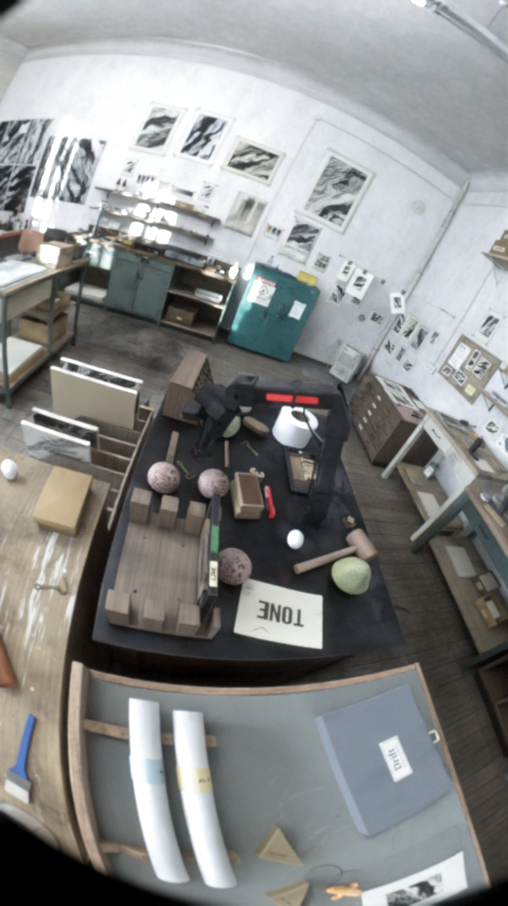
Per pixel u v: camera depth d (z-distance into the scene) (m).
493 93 1.381
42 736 0.152
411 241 4.016
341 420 0.706
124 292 3.172
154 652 0.423
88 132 2.173
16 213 2.387
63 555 0.473
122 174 2.726
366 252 4.036
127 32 1.128
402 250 4.083
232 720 0.369
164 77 2.000
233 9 1.011
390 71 1.738
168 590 0.538
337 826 0.192
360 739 0.377
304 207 3.537
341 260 4.055
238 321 3.810
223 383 3.151
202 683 0.881
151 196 3.029
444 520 2.077
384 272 4.250
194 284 3.847
